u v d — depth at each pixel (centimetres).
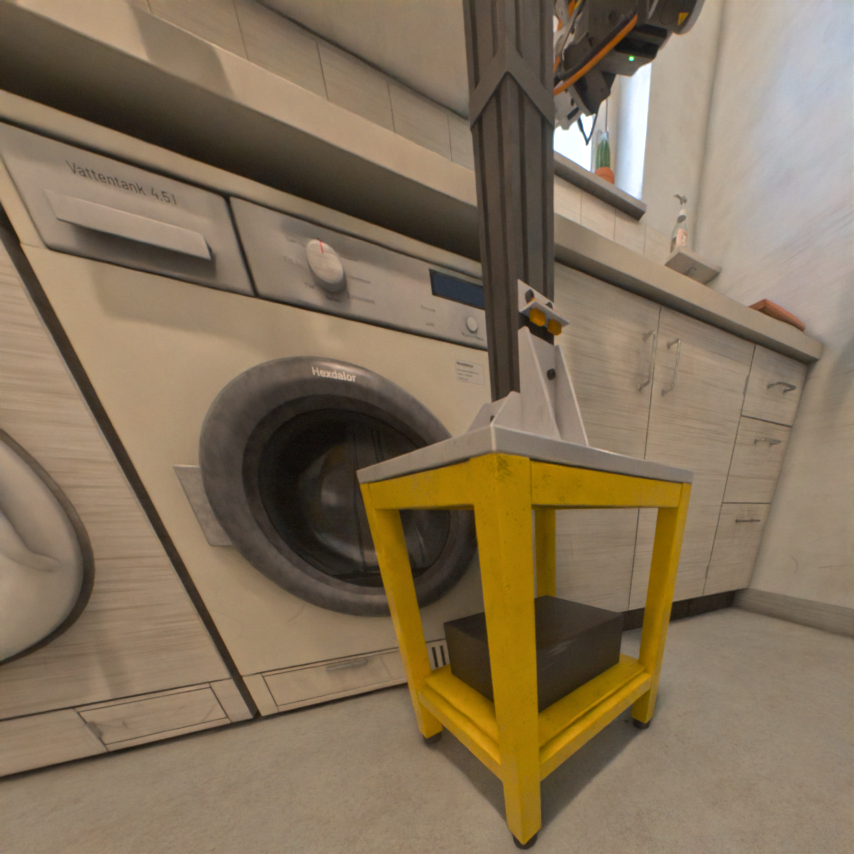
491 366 37.1
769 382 93.8
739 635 106.7
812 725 61.6
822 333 95.5
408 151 42.8
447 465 25.6
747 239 107.8
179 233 37.6
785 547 116.0
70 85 34.1
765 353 89.0
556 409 38.6
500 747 33.6
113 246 37.2
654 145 106.0
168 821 43.3
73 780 50.2
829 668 83.8
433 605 71.7
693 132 110.1
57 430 40.1
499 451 20.3
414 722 63.5
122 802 46.2
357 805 45.4
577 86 41.8
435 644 75.6
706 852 38.8
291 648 61.4
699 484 95.5
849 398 93.1
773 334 84.6
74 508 43.2
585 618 50.0
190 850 39.5
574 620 49.1
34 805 45.9
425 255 50.1
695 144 111.8
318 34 68.6
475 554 72.0
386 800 46.2
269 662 60.5
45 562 39.8
